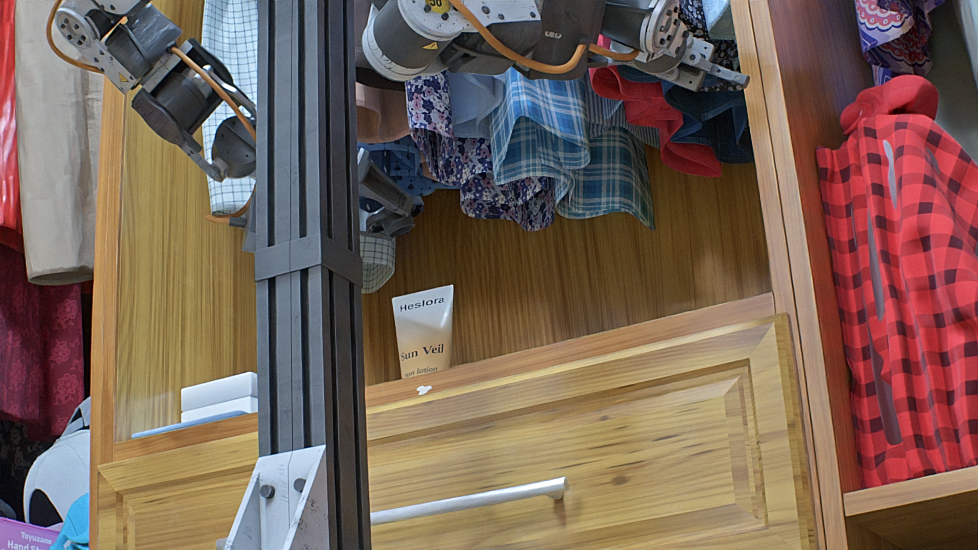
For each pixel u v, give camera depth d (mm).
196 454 1552
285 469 1083
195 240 1875
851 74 1732
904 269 1333
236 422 1565
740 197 1965
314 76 1198
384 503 1423
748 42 1407
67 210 2045
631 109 1756
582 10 1201
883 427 1331
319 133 1179
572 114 1690
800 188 1343
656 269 1993
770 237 1336
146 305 1755
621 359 1348
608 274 2026
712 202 1983
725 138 1894
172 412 1752
